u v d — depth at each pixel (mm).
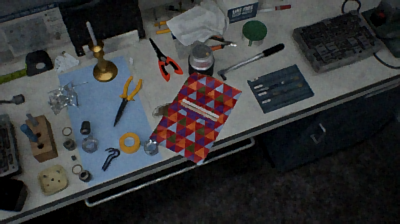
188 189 2129
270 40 1466
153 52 1438
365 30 1407
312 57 1348
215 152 2231
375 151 2238
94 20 1330
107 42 1380
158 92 1358
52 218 1920
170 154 1251
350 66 1413
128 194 2114
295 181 2153
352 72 1401
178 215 2063
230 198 2107
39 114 1315
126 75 1388
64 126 1295
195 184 2142
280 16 1521
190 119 1308
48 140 1205
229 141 1276
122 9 1339
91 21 1328
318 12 1531
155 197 2107
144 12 1527
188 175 2166
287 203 2096
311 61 1364
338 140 1919
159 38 1468
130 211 2072
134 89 1349
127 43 1427
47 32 1411
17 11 1335
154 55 1431
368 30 1404
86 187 1199
